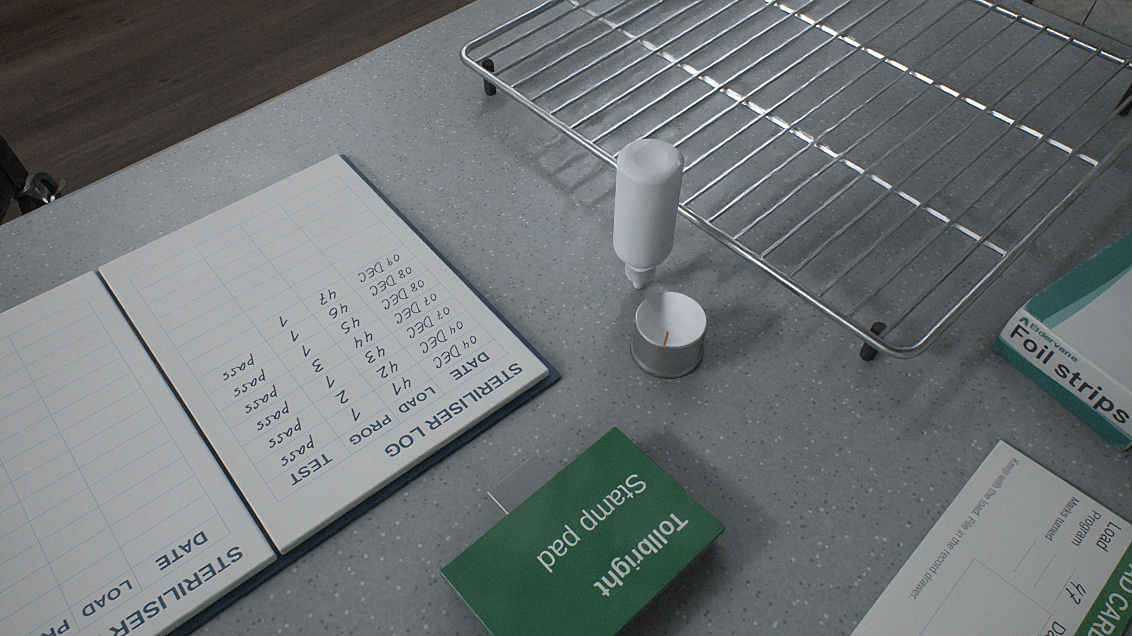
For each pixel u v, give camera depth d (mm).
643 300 452
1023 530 369
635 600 336
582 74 575
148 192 504
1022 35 599
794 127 502
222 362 419
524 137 535
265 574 358
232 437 392
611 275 463
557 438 400
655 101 513
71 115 1952
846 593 354
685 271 465
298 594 354
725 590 355
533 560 346
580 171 515
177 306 441
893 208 494
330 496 374
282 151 527
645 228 401
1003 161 519
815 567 361
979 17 565
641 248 412
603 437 381
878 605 349
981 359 428
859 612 349
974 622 345
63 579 352
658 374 420
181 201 499
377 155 524
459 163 520
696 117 546
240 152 526
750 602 352
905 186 506
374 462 384
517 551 348
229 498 373
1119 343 391
